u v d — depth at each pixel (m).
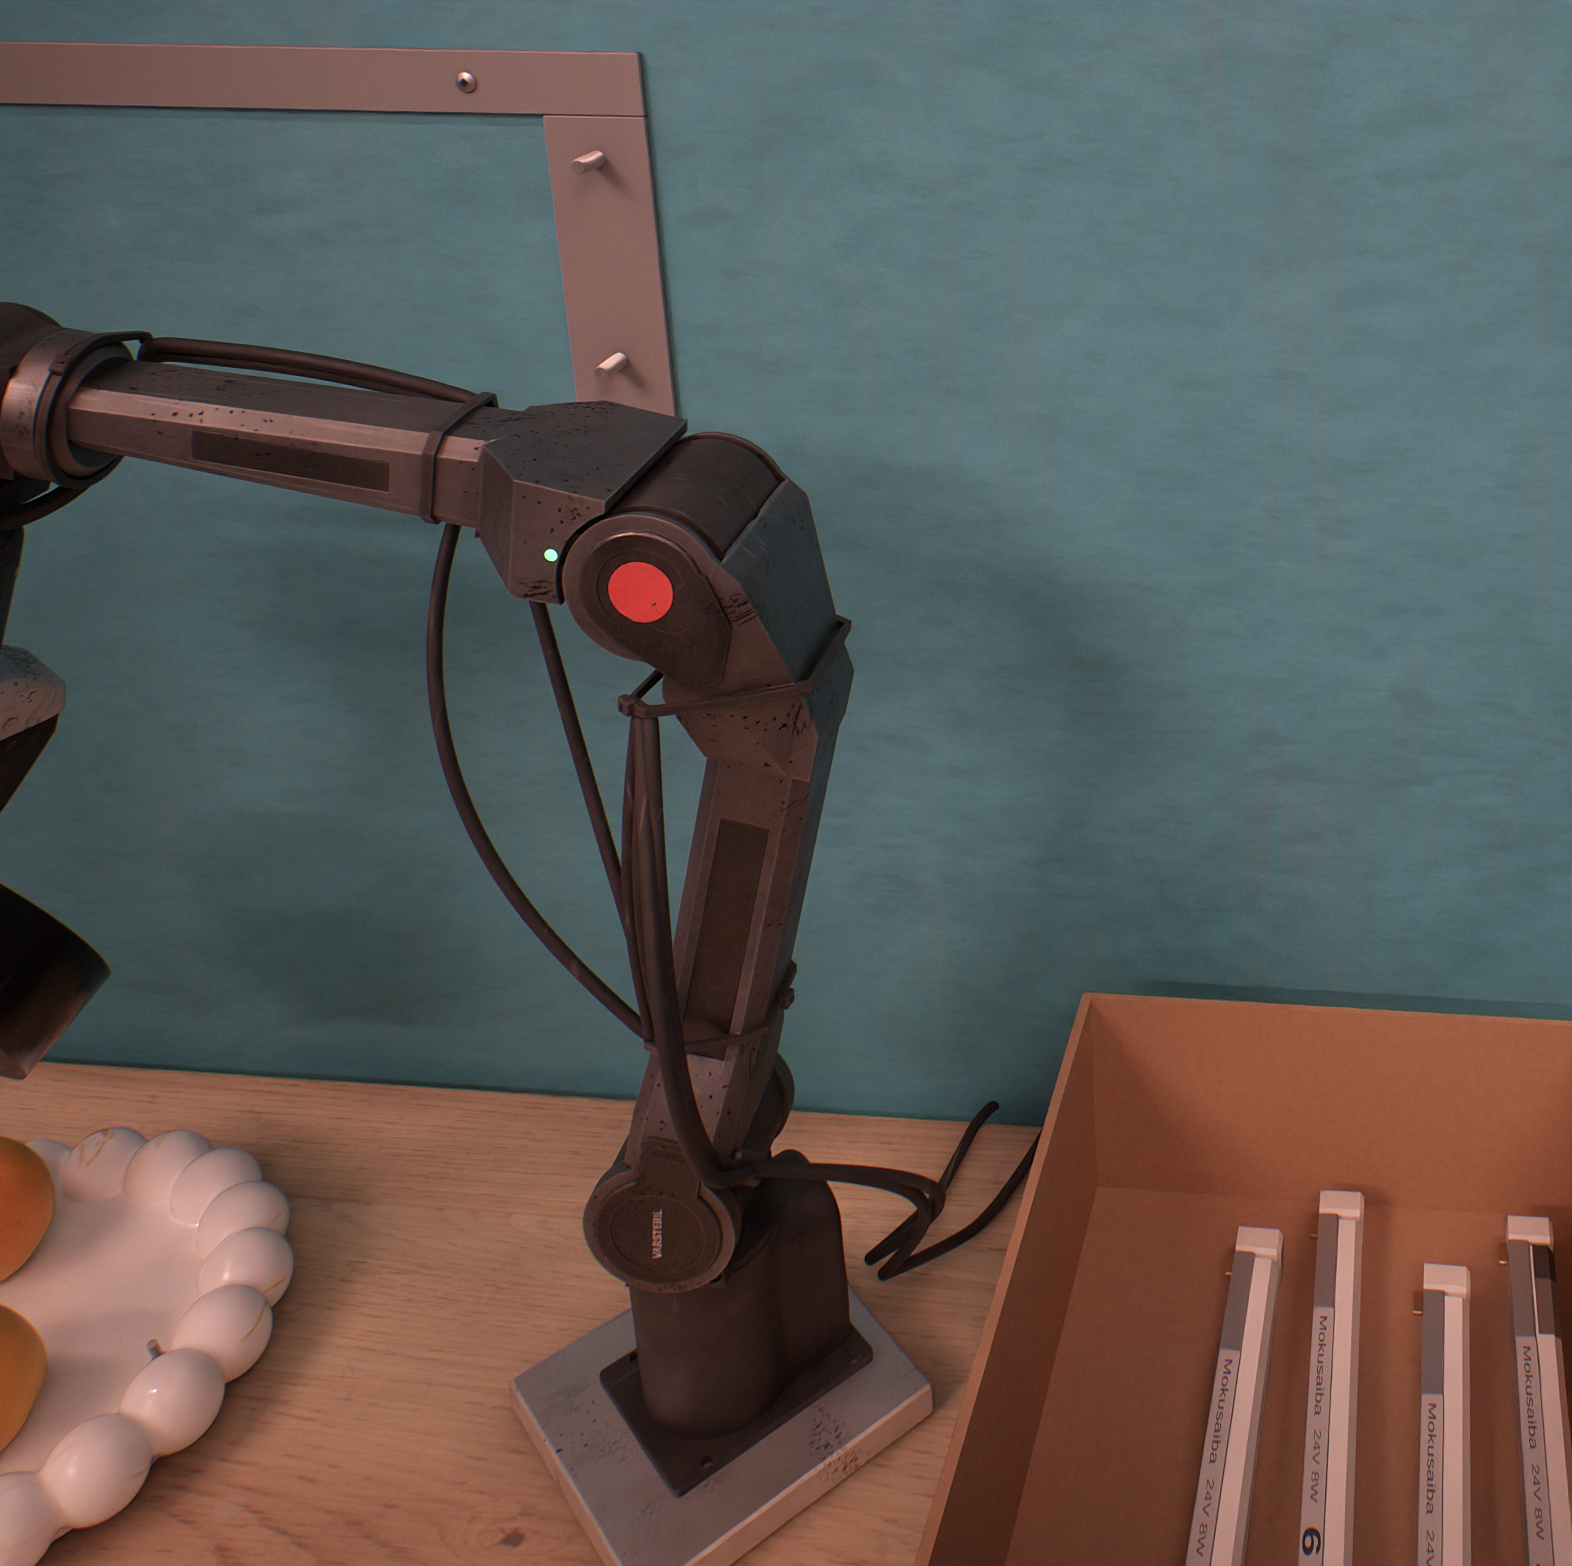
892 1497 0.731
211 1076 0.964
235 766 0.923
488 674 0.894
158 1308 0.794
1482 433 0.813
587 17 0.792
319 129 0.818
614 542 0.606
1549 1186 0.863
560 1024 0.953
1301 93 0.775
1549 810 0.866
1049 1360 0.776
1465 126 0.773
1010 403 0.828
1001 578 0.855
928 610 0.863
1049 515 0.843
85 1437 0.710
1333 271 0.797
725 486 0.644
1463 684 0.851
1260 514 0.834
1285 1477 0.735
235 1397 0.774
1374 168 0.782
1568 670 0.844
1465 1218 0.867
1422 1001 0.904
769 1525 0.712
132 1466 0.713
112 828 0.941
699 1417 0.729
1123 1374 0.782
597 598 0.612
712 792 0.653
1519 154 0.775
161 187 0.833
